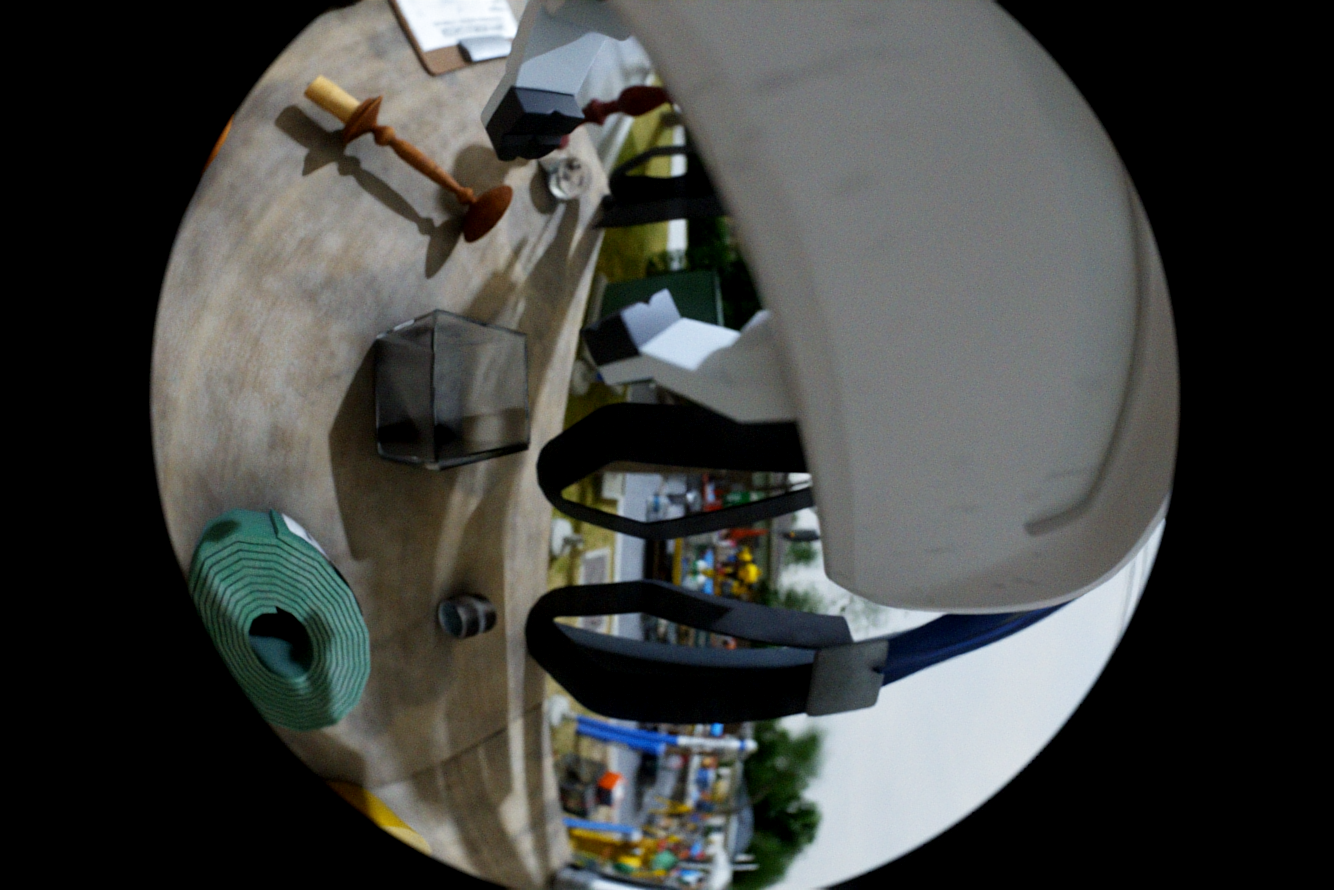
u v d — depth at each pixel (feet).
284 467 0.220
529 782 0.419
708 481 21.592
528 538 0.897
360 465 0.388
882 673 0.311
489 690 0.526
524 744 0.525
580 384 5.538
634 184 1.290
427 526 0.530
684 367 0.175
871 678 0.335
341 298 0.342
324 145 0.180
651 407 0.712
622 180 1.289
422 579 0.475
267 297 0.177
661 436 0.682
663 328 0.212
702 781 6.244
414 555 0.473
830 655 0.388
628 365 0.203
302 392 0.271
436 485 0.579
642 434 0.690
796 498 0.647
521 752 0.490
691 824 4.949
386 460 0.453
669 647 0.756
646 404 0.716
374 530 0.390
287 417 0.238
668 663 0.664
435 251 0.571
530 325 0.996
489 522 0.737
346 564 0.302
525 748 0.517
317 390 0.304
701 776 6.519
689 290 6.145
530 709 0.647
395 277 0.468
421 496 0.530
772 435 0.645
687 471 5.356
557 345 1.173
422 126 0.408
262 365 0.184
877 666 0.343
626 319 0.185
